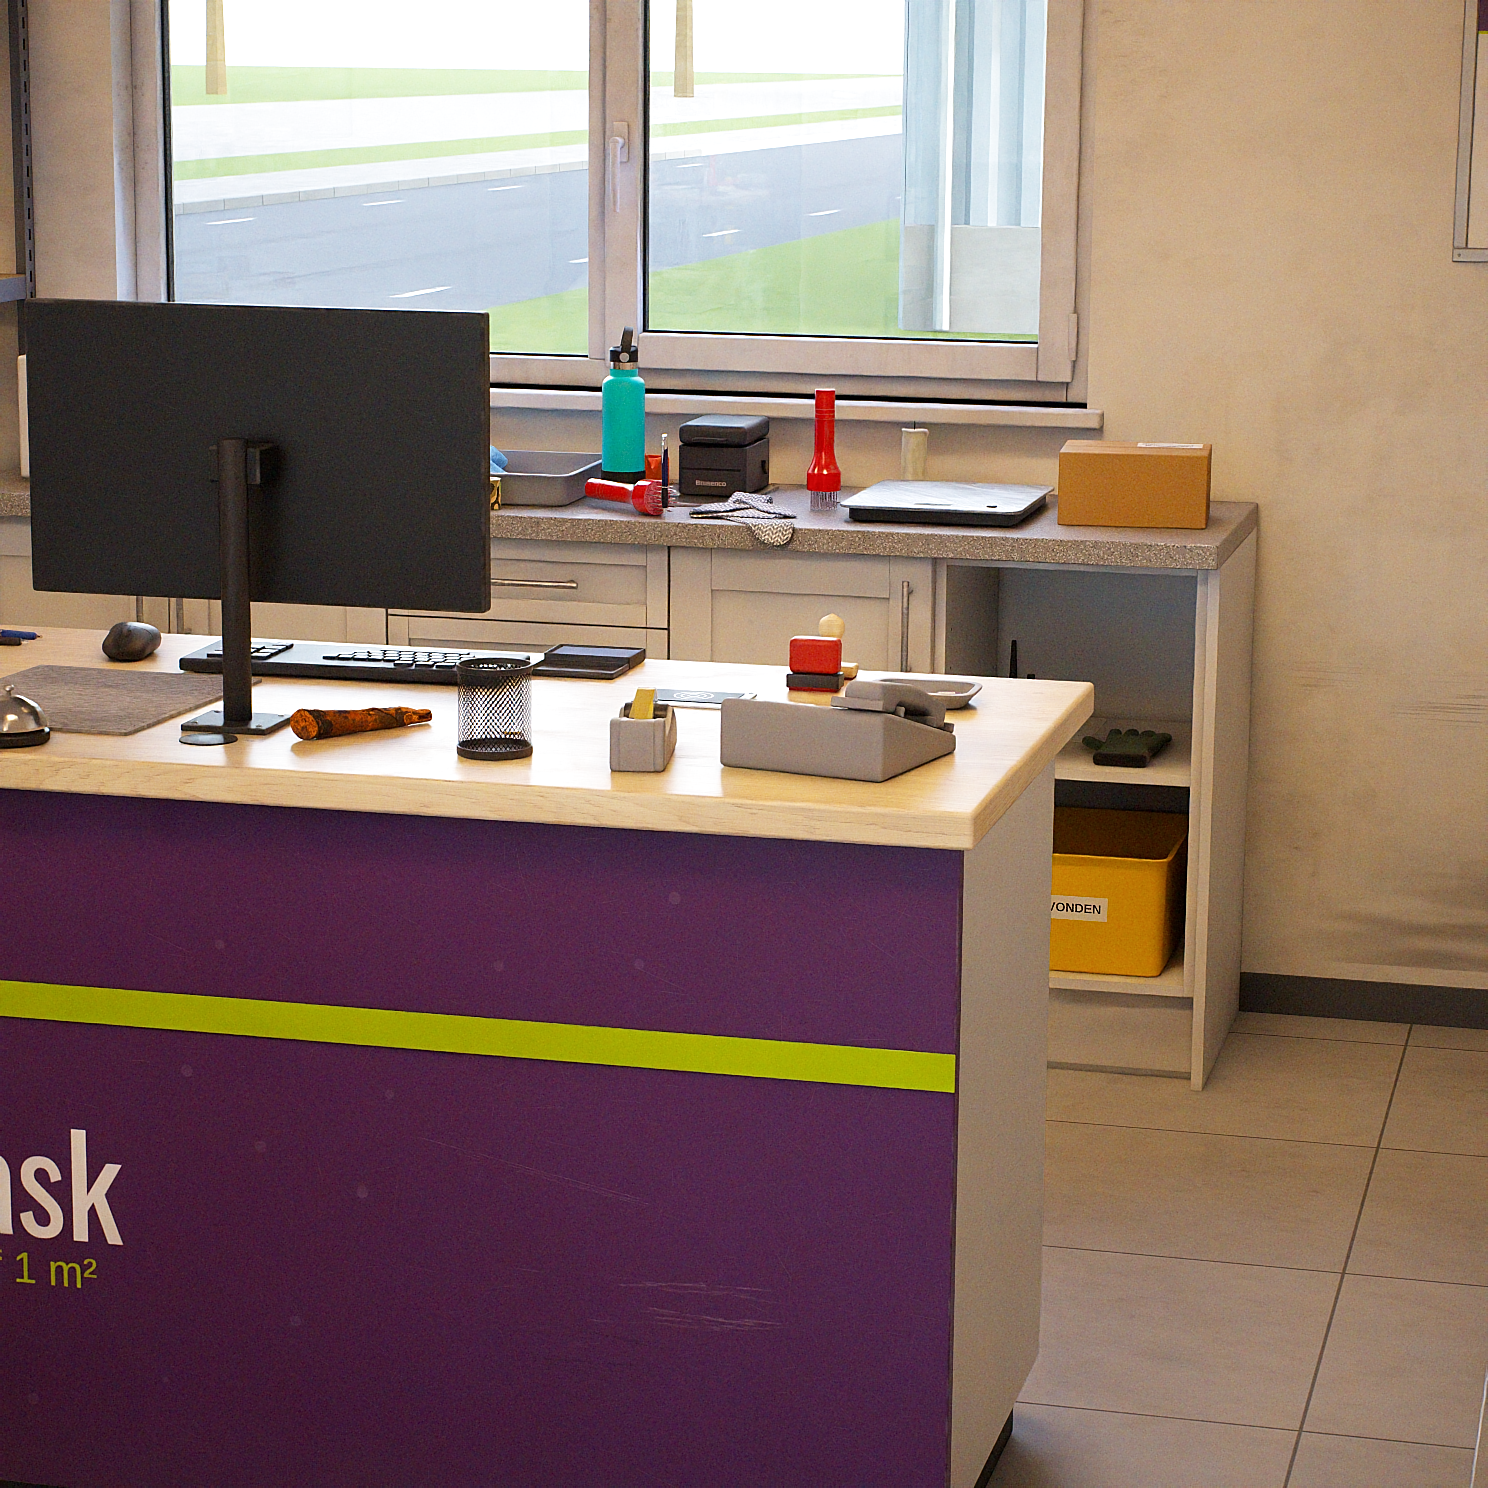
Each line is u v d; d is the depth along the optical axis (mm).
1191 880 5844
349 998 3845
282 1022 3866
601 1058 3783
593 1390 3859
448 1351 3893
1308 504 6186
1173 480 5847
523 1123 3822
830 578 5878
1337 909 6304
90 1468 4029
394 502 3978
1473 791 6207
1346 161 6064
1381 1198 5351
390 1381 3917
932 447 6329
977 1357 4040
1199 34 6085
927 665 5865
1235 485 6210
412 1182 3867
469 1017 3812
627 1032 3770
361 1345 3918
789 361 6428
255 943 3860
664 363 6486
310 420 3985
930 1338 3754
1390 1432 4452
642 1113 3786
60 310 4034
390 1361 3913
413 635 6075
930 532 5789
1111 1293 4933
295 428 3991
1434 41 5993
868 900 3682
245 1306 3944
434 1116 3846
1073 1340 4754
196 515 4039
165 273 6737
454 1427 3908
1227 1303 4899
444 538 3972
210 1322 3958
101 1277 3981
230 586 3968
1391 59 6016
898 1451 3786
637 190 6440
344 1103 3869
